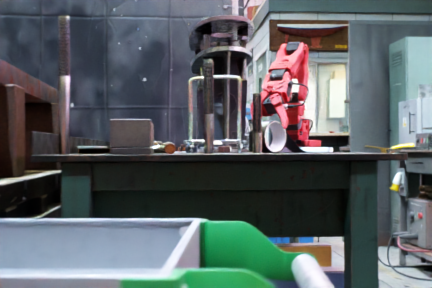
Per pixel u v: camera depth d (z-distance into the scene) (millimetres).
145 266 746
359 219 1155
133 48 2797
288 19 7669
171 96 2815
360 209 1156
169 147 1230
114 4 2789
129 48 2795
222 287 433
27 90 1652
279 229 1194
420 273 4571
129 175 1134
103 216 1168
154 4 2808
